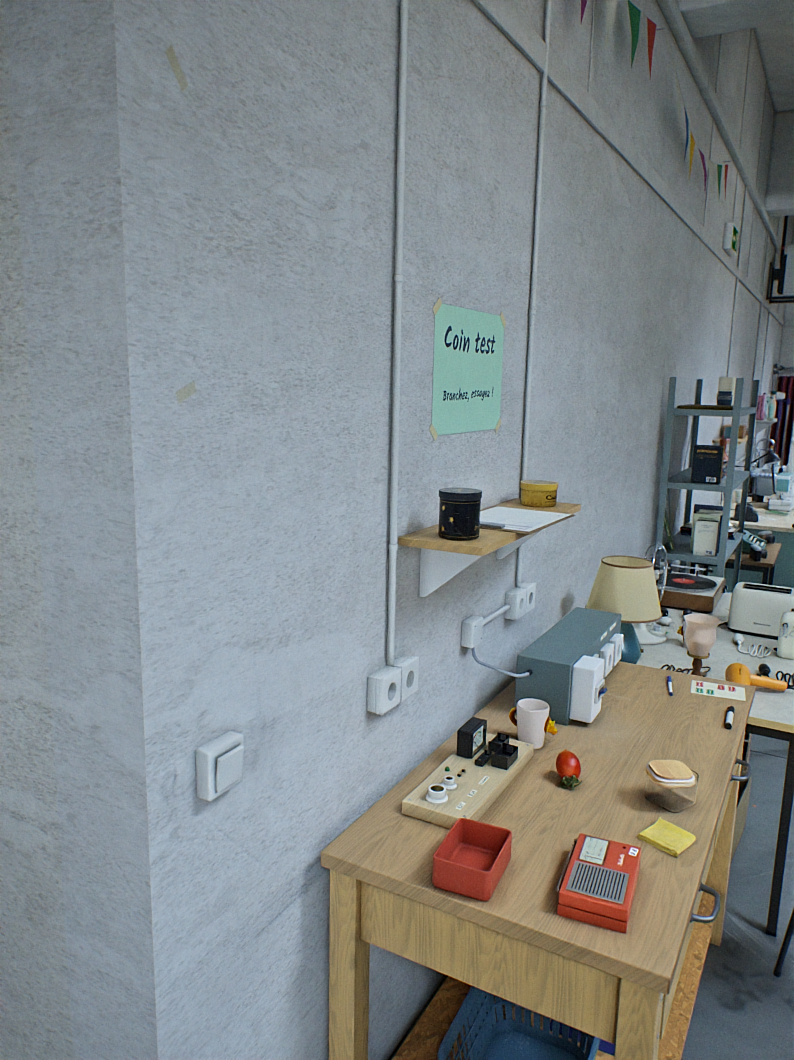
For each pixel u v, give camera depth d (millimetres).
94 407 1074
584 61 2469
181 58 1052
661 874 1481
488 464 2144
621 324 3223
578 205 2573
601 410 3099
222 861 1317
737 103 5242
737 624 3323
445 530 1713
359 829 1609
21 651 1238
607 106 2731
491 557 2239
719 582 3843
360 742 1688
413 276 1667
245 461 1256
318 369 1403
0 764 1314
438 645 1986
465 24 1747
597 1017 1327
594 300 2850
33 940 1348
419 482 1796
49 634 1198
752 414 4728
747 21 3500
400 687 1736
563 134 2375
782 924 2645
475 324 1966
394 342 1610
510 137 2032
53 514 1150
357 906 1531
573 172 2494
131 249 1014
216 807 1288
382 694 1669
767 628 3265
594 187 2702
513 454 2302
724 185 5143
